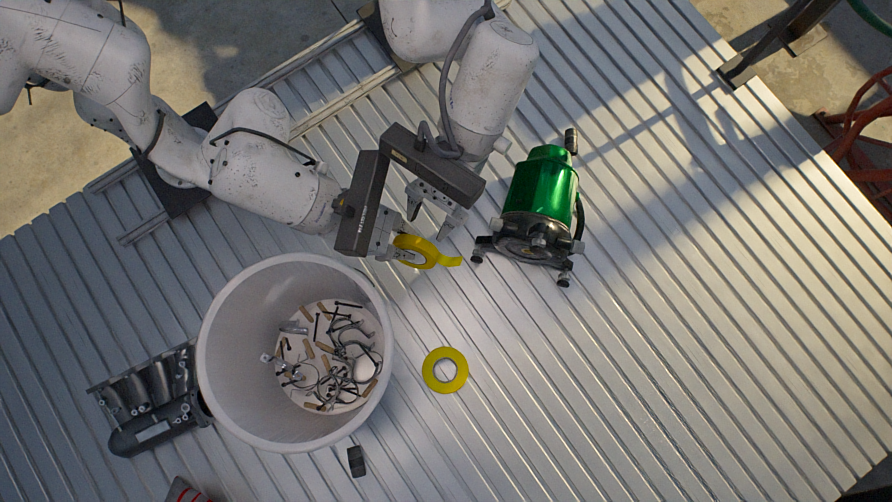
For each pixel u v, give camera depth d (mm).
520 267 1075
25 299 1062
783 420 1021
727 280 1069
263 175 608
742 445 1000
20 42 515
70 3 538
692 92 1155
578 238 1048
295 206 639
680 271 1071
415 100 1165
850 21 2031
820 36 2008
